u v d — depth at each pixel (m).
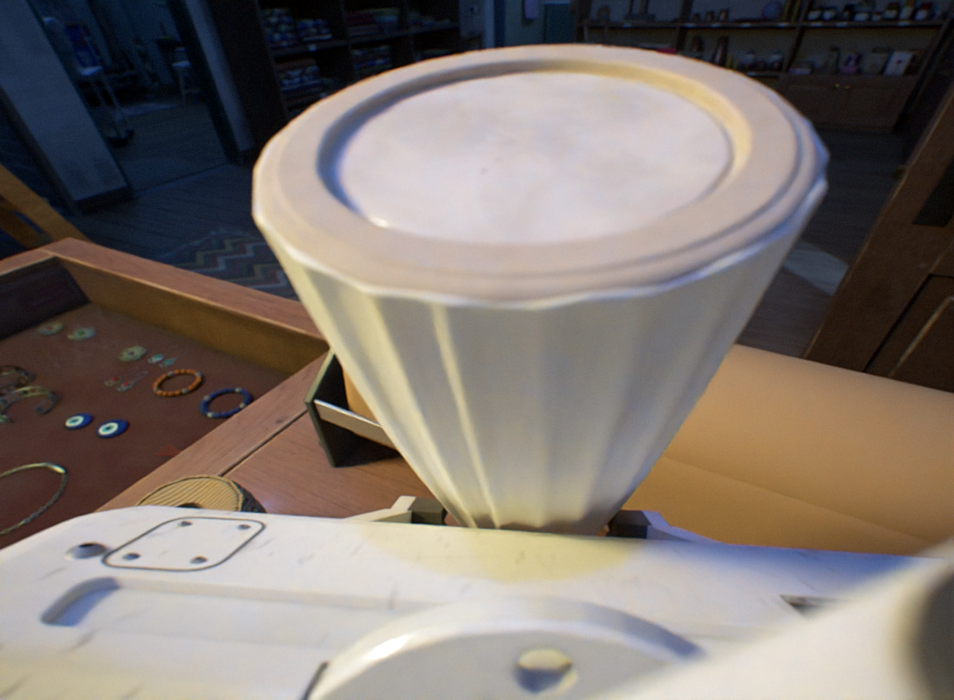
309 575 0.095
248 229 3.135
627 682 0.058
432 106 0.079
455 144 0.071
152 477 0.462
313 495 0.439
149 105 6.484
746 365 0.290
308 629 0.081
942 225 0.811
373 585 0.092
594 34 5.037
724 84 0.071
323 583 0.092
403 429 0.092
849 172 3.545
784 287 2.350
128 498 0.444
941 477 0.240
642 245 0.052
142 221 3.314
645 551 0.110
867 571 0.104
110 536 0.109
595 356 0.059
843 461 0.255
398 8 4.518
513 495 0.104
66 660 0.068
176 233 3.131
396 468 0.460
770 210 0.054
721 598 0.091
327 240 0.057
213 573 0.094
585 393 0.067
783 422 0.268
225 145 4.170
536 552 0.108
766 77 4.622
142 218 3.357
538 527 0.123
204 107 6.266
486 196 0.063
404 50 4.764
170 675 0.065
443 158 0.069
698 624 0.083
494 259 0.052
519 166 0.066
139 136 5.193
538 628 0.059
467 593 0.090
